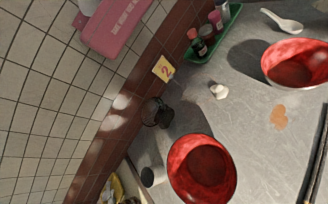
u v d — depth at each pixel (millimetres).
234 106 303
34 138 282
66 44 246
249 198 215
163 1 341
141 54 387
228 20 393
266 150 227
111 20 198
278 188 190
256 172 225
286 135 211
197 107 376
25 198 324
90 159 449
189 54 448
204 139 279
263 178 213
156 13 348
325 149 160
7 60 185
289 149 200
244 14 367
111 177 507
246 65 315
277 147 215
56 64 251
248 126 266
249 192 219
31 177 314
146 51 393
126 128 502
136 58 382
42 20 195
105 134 443
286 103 228
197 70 426
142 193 397
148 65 425
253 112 269
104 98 375
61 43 238
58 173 378
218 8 359
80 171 441
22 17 173
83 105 340
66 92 293
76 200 499
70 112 323
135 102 468
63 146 351
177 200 312
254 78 291
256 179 220
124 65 367
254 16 339
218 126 314
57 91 277
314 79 185
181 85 440
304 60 206
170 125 421
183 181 277
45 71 241
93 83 331
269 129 236
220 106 328
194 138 289
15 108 227
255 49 310
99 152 464
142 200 385
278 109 234
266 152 226
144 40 369
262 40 303
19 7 164
